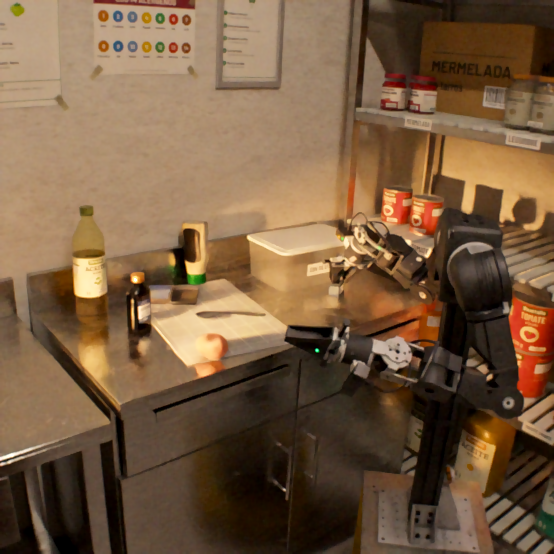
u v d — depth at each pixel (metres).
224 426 1.419
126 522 1.316
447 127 1.708
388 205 2.049
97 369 1.297
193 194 1.797
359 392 1.718
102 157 1.583
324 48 1.939
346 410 1.705
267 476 1.574
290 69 1.880
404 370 1.831
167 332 1.477
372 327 1.613
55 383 1.232
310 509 1.745
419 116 1.822
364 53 1.927
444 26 1.945
